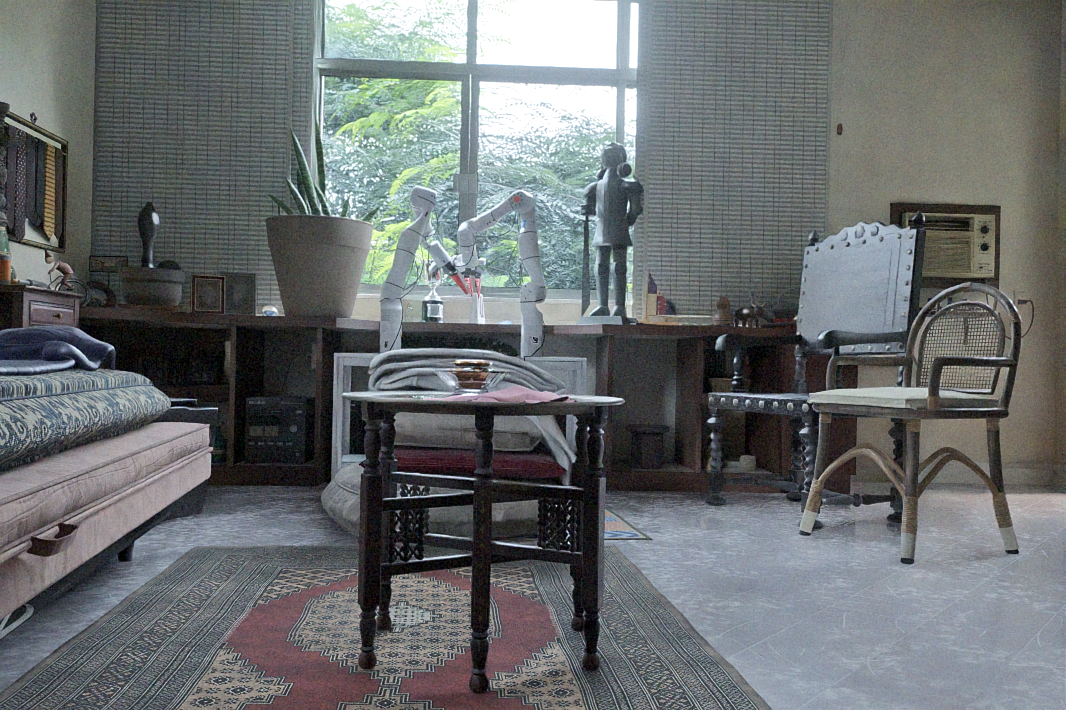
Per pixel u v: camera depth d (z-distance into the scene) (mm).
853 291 3656
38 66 3854
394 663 1669
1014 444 4702
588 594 1656
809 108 4526
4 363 1716
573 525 1684
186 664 1643
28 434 1379
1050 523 3470
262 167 4397
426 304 4364
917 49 4701
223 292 4125
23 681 1545
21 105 3723
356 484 2879
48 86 3941
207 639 1790
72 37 4152
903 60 4697
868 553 2811
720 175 4501
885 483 4596
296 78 4447
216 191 4386
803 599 2227
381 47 10438
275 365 4531
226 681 1560
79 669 1608
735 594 2260
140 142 4373
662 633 1892
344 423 4002
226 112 4392
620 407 4609
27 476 1412
